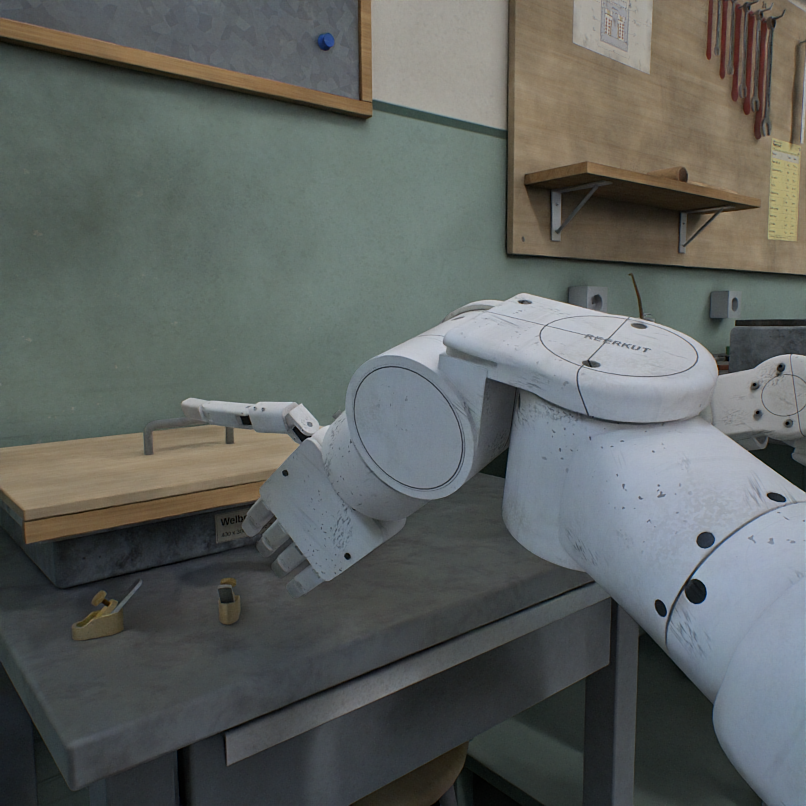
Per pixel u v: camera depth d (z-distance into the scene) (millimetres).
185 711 436
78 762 397
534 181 1394
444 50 1283
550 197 1471
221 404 486
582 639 775
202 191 1018
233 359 1072
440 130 1294
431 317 1320
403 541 745
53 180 893
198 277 1025
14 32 834
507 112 1400
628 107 1616
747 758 204
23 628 544
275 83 1054
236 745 479
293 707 507
